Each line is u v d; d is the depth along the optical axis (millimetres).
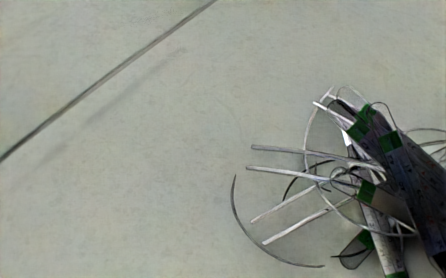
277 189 389
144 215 369
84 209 368
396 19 500
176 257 355
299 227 362
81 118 409
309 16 491
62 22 462
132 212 370
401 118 435
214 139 408
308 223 376
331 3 504
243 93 435
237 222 372
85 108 414
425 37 490
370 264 362
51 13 468
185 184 385
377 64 465
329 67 458
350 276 356
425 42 487
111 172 386
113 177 384
